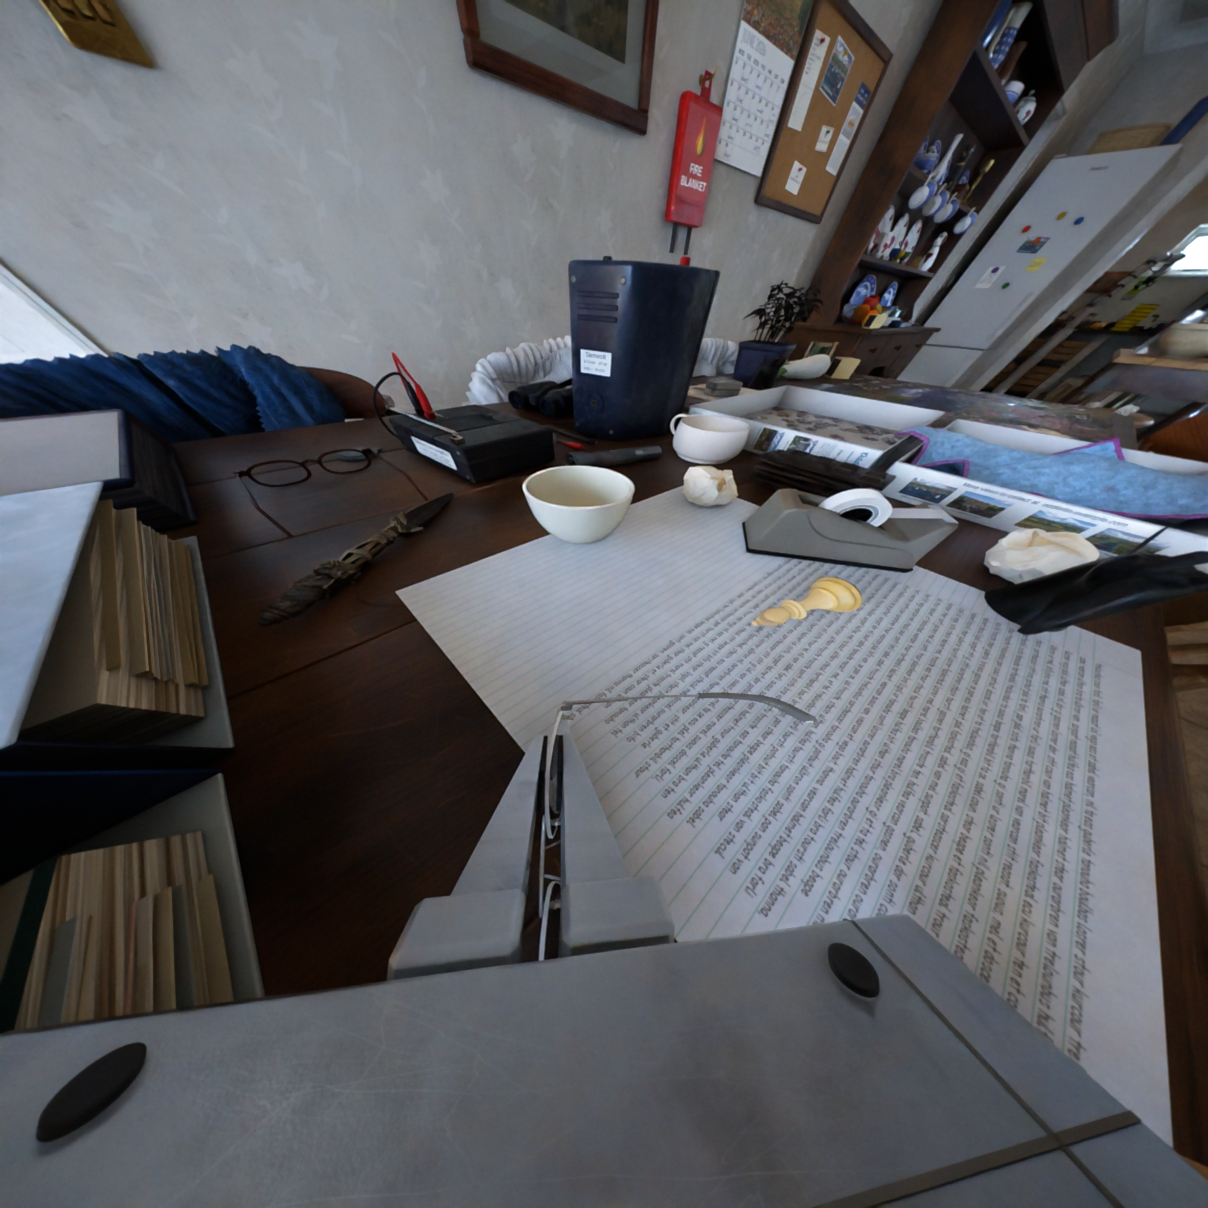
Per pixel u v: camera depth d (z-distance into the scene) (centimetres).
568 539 27.5
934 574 27.9
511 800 9.5
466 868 6.9
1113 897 12.7
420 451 39.7
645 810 14.2
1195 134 197.9
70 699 12.5
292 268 66.4
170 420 45.4
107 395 40.8
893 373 232.1
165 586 20.5
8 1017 7.1
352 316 76.5
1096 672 20.8
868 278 185.8
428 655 19.7
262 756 15.2
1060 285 257.1
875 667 20.4
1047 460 38.0
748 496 37.9
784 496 26.5
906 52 109.2
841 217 145.4
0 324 60.6
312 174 60.0
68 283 54.0
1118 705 19.1
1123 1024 10.4
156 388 42.6
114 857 10.2
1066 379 427.3
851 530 25.6
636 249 103.4
